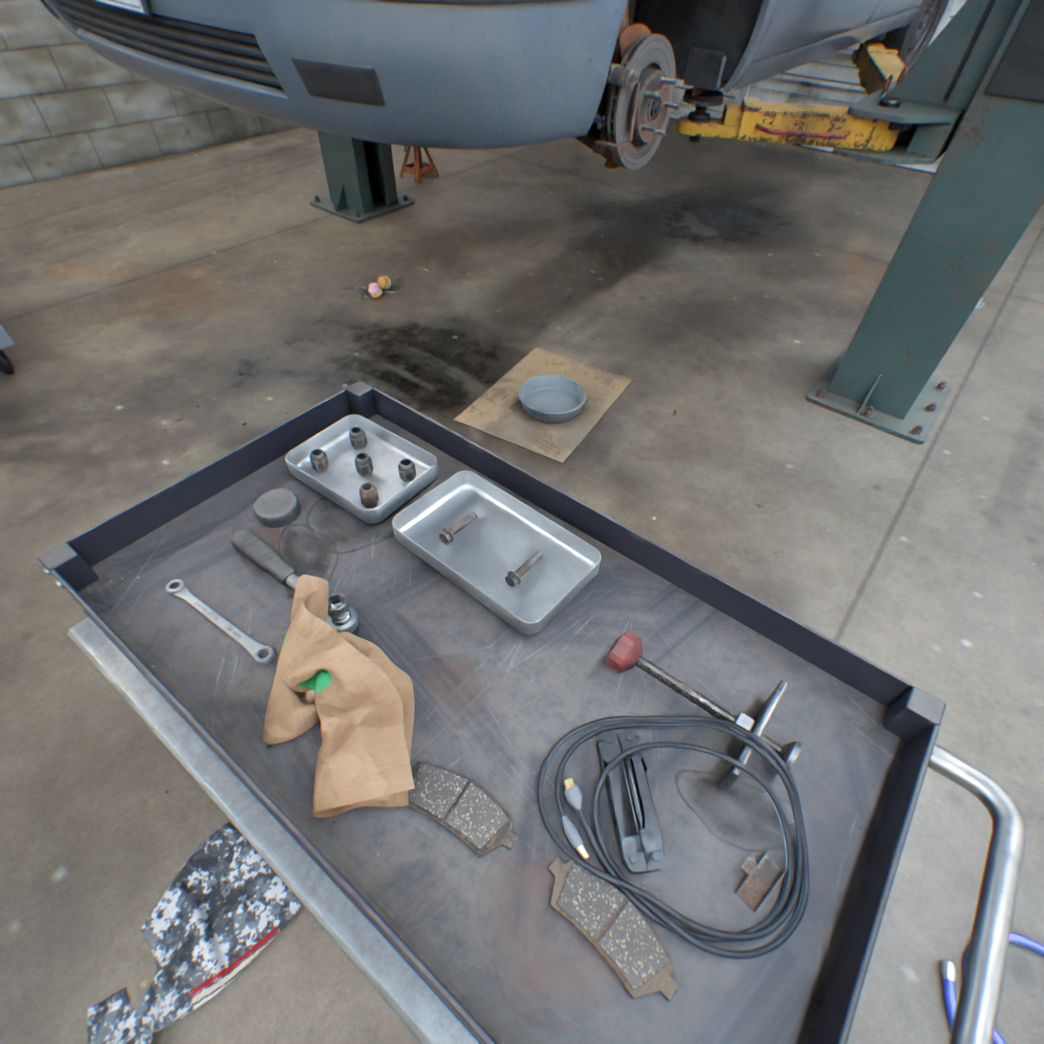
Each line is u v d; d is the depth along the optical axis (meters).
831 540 1.841
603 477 2.004
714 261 3.252
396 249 3.214
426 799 0.496
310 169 4.062
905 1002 1.069
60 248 3.061
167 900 1.123
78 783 1.275
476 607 0.641
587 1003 0.415
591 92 1.194
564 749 0.537
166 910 1.116
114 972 1.061
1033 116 1.616
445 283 2.955
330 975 1.064
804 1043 0.405
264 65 1.123
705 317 2.807
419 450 0.772
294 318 2.666
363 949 0.443
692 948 0.438
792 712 0.569
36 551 1.703
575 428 2.175
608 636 0.622
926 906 1.172
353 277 2.966
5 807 1.239
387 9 0.950
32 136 3.561
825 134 1.748
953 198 1.807
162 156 4.107
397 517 0.687
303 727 0.534
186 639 0.602
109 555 0.671
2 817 1.226
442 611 0.636
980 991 0.409
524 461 2.046
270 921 1.111
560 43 1.074
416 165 3.906
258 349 2.479
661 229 3.544
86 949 1.082
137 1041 0.984
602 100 1.546
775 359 2.568
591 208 3.743
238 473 0.756
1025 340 2.752
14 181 3.591
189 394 2.246
